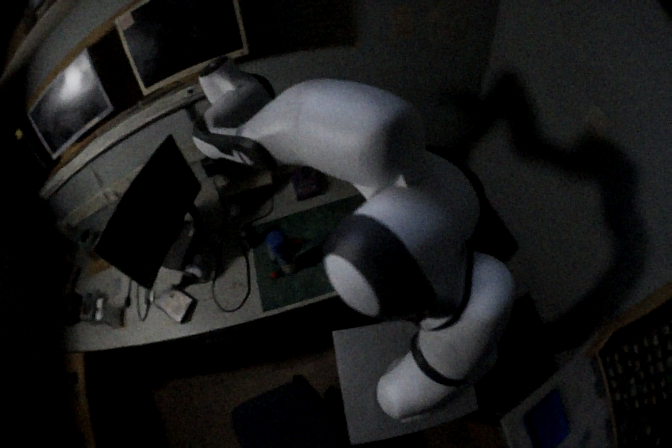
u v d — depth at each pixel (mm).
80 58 284
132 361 1243
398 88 1031
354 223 203
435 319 233
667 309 205
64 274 817
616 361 379
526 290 1236
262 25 624
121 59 461
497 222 1402
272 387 1244
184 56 498
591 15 293
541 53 653
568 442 368
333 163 228
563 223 879
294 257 788
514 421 499
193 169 1000
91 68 340
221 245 901
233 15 457
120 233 548
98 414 697
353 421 599
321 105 215
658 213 328
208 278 822
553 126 779
